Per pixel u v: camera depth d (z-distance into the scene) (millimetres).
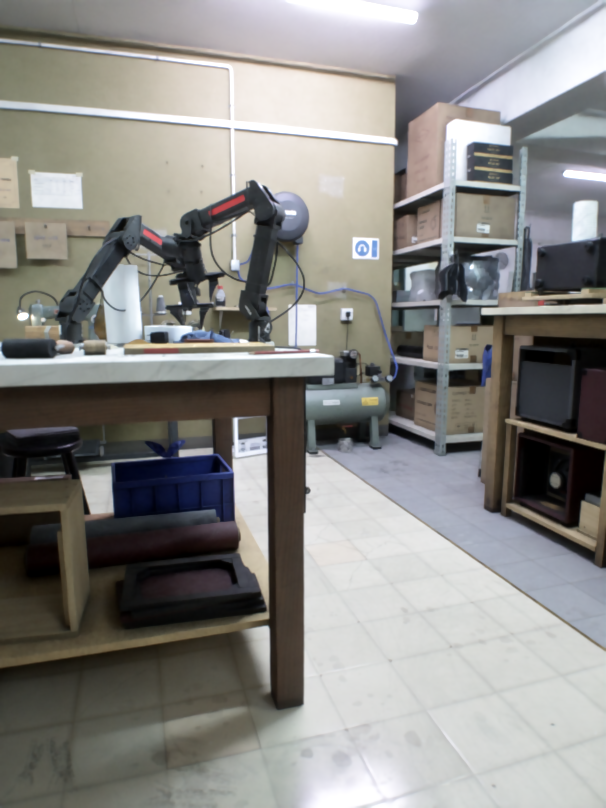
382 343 4185
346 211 3941
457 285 3417
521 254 3602
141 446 3768
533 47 3426
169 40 3377
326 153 3833
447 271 3387
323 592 1823
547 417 2260
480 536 2291
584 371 2015
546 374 2253
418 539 2265
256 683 1360
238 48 3490
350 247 3992
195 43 3419
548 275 2249
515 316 2348
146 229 1675
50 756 1118
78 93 3319
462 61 3661
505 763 1100
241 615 1311
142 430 3753
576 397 2117
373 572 1968
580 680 1357
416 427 4034
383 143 3932
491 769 1086
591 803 1000
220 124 3570
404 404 4418
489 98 3886
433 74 3866
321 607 1727
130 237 1605
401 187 4266
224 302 3708
